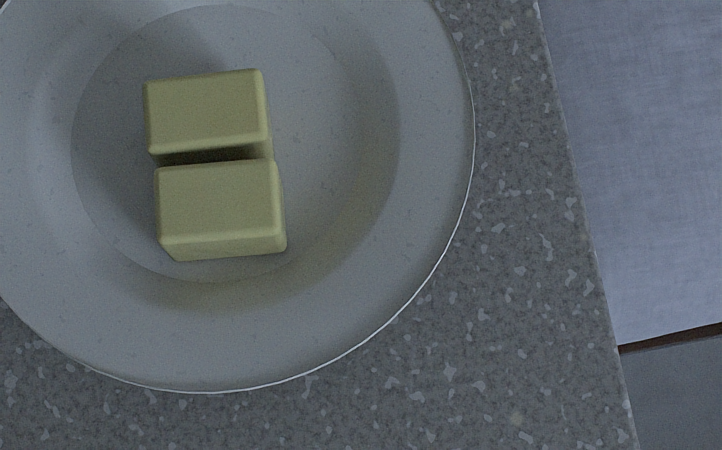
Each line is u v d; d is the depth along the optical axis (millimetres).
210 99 321
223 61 357
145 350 321
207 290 334
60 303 325
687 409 1218
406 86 344
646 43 760
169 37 359
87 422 331
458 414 331
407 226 331
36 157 340
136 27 359
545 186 350
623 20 766
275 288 331
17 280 327
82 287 327
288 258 339
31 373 335
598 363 335
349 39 353
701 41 760
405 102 343
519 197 349
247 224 311
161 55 357
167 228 311
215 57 357
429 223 331
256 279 336
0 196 334
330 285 327
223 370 320
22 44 348
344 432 330
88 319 324
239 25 360
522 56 362
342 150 348
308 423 331
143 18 359
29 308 324
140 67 356
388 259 329
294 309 325
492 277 342
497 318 339
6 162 338
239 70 324
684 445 1207
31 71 346
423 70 345
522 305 340
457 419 331
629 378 1227
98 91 354
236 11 361
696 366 1231
